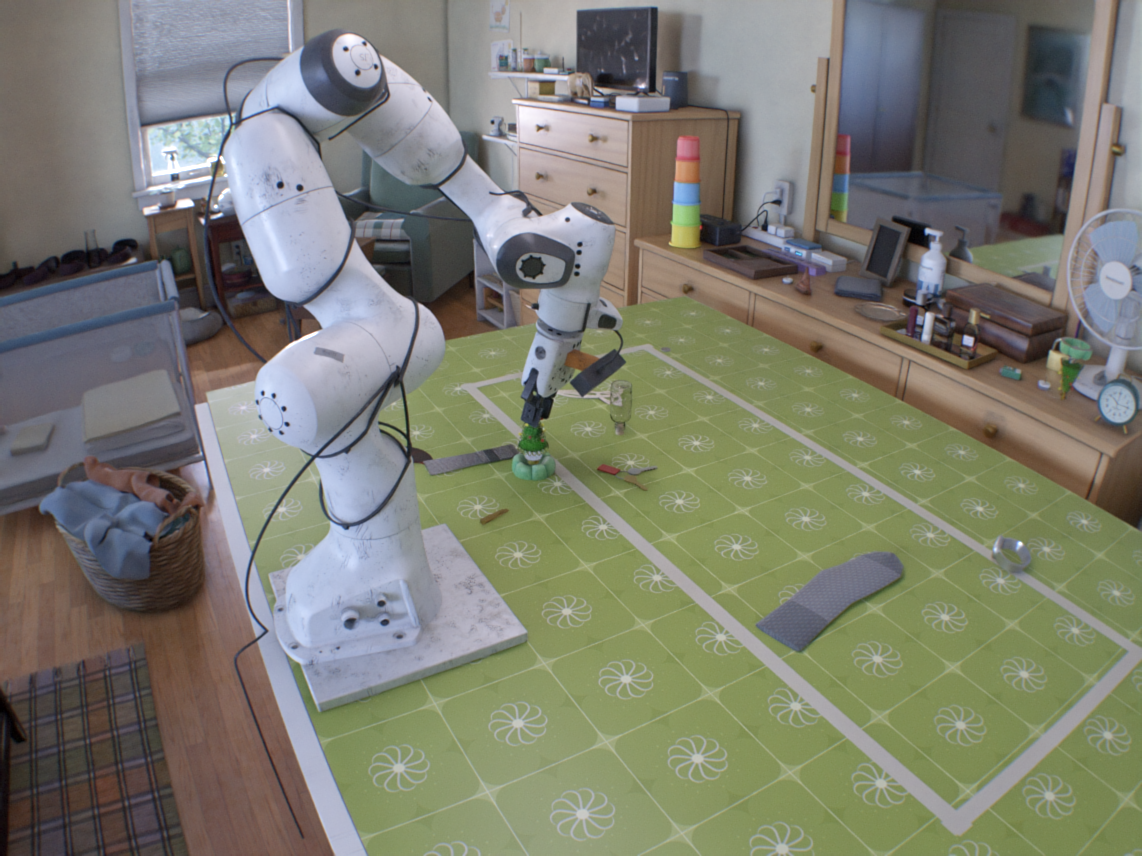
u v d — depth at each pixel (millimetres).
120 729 1660
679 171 2355
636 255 2673
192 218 3959
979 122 1824
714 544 1170
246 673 1893
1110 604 1007
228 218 3951
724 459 1397
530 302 3377
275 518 1212
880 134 2119
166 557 1990
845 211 2318
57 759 1541
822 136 2299
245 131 748
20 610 2012
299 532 1180
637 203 2587
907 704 871
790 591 1070
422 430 1484
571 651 967
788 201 2584
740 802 759
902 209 2130
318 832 1484
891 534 1189
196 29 3813
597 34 2913
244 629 2043
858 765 794
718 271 2228
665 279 2474
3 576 2147
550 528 1205
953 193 1964
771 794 767
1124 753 760
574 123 2732
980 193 1889
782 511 1249
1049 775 750
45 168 3641
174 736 1675
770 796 764
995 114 1775
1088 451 1375
